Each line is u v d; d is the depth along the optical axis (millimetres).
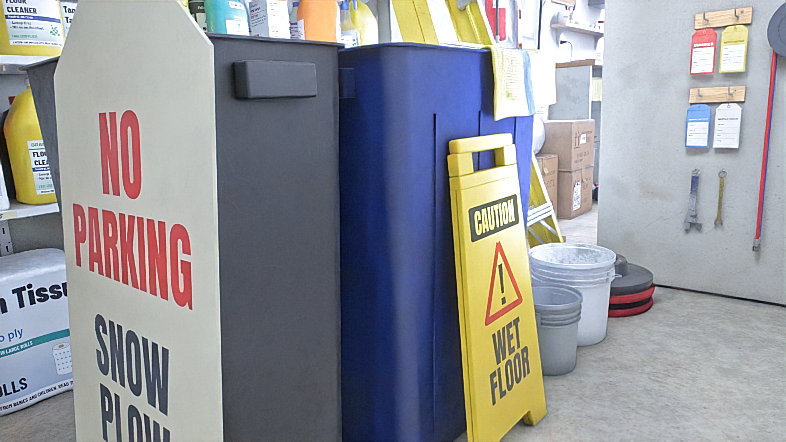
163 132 576
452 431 1084
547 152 3085
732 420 1126
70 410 1286
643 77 1828
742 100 1646
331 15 1904
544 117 3238
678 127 1788
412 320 925
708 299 1792
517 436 1106
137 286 648
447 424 1064
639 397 1229
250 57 674
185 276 572
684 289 1881
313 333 823
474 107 982
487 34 2097
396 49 806
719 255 1780
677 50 1748
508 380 1045
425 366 973
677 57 1752
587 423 1139
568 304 1292
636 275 1742
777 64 1589
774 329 1545
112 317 705
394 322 923
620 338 1533
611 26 1864
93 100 683
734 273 1762
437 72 879
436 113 893
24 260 1398
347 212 932
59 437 1178
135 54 601
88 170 713
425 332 957
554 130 3034
